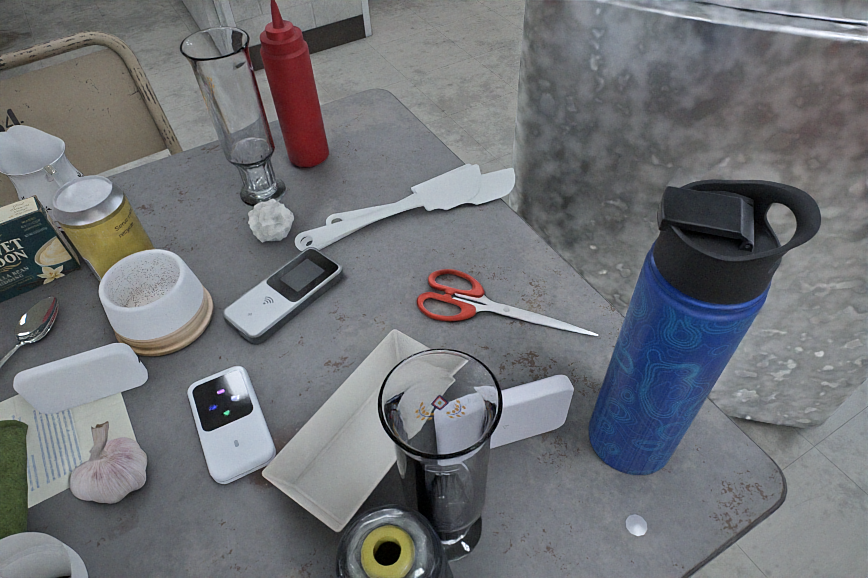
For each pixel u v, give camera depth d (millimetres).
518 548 470
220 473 501
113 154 1021
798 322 1052
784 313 1044
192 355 600
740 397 1252
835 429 1326
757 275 319
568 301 632
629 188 971
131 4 2848
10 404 568
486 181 753
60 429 549
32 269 648
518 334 605
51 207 686
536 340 600
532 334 605
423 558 332
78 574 390
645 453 474
